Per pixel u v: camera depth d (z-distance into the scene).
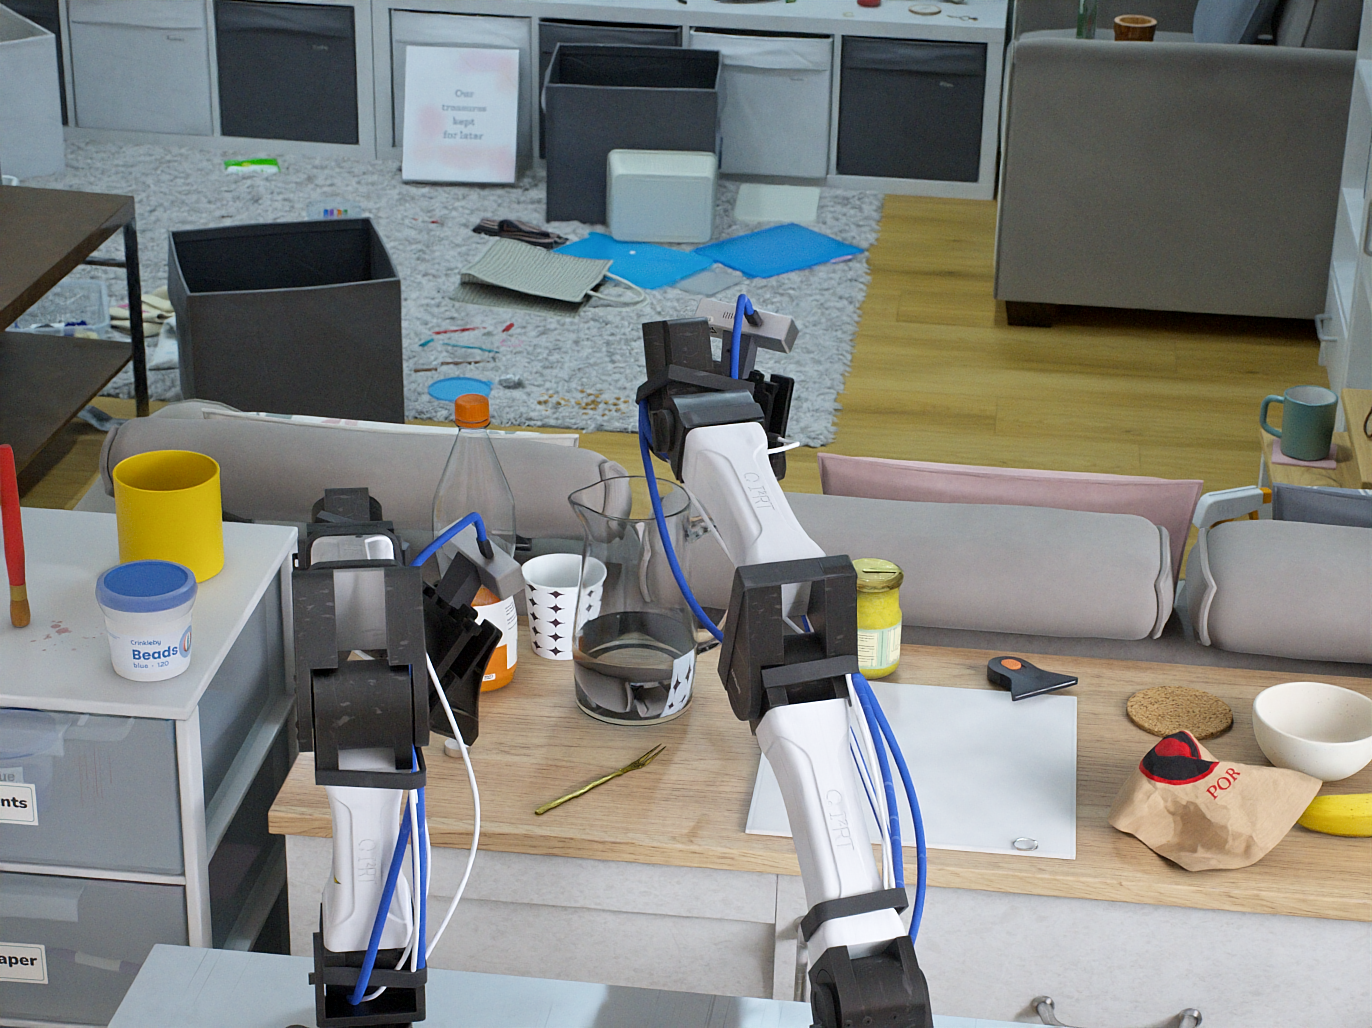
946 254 6.346
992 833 2.500
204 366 5.107
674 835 2.490
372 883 2.083
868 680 2.763
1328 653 2.812
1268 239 5.771
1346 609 2.791
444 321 5.813
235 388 5.142
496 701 2.702
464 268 5.931
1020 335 5.901
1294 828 2.533
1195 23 6.112
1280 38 5.946
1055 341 5.875
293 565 2.232
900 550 2.841
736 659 2.216
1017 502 3.156
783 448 2.465
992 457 5.318
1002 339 5.877
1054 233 5.813
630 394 5.513
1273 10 6.203
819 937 2.132
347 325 5.146
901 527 2.868
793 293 6.016
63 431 5.296
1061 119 5.710
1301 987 2.484
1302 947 2.467
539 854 2.494
